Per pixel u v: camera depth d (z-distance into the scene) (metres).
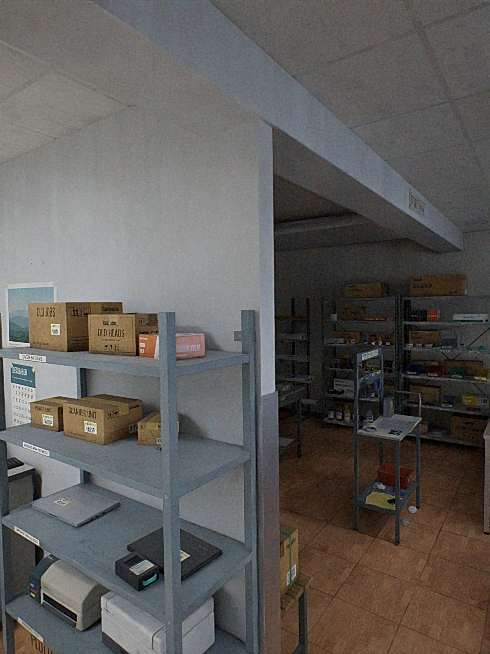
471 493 3.967
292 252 6.827
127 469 1.362
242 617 1.631
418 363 5.589
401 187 2.955
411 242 5.743
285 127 1.607
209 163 1.624
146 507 1.885
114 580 1.383
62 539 1.633
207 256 1.651
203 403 1.699
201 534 1.655
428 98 1.842
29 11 0.936
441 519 3.498
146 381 1.895
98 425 1.614
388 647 2.202
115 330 1.516
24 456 2.587
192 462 1.415
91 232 2.084
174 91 1.293
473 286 5.329
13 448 2.666
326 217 4.110
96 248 2.066
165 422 1.184
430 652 2.167
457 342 5.466
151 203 1.823
